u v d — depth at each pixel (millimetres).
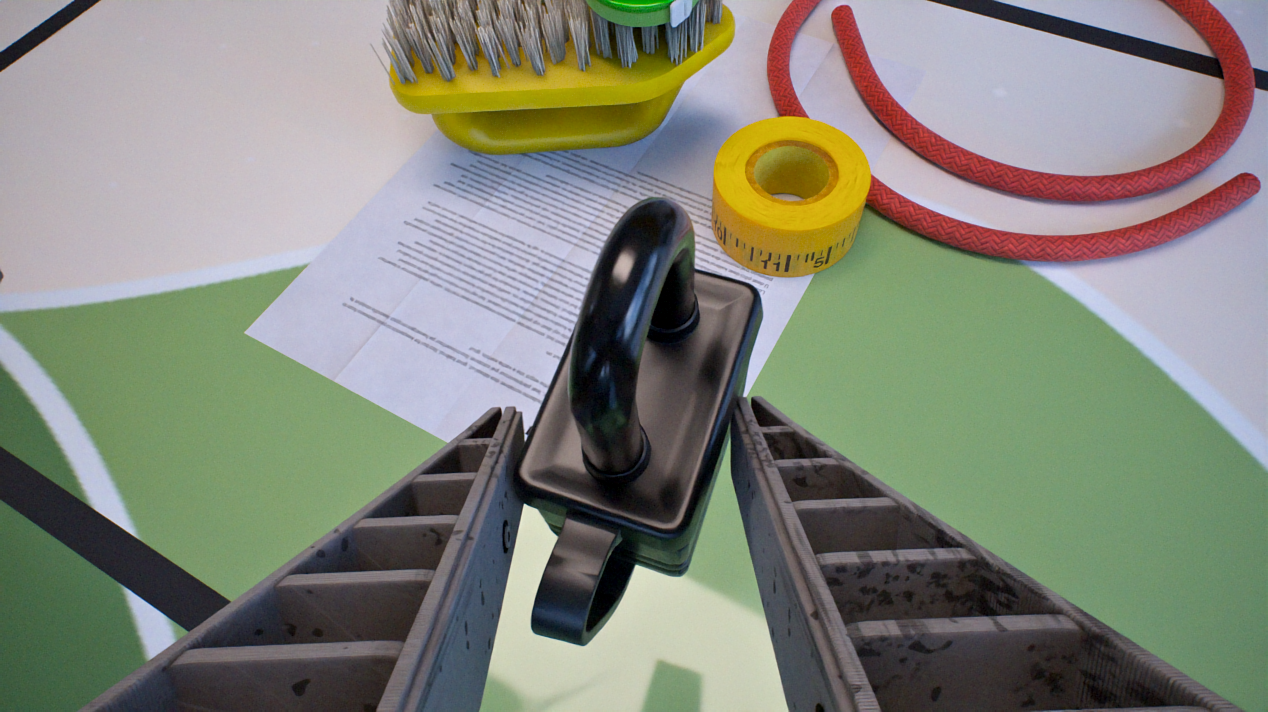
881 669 72
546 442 116
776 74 414
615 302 87
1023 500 300
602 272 88
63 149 427
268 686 72
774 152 361
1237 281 346
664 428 117
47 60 468
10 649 290
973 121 405
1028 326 340
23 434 337
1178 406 317
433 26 330
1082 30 436
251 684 72
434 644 73
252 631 80
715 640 279
